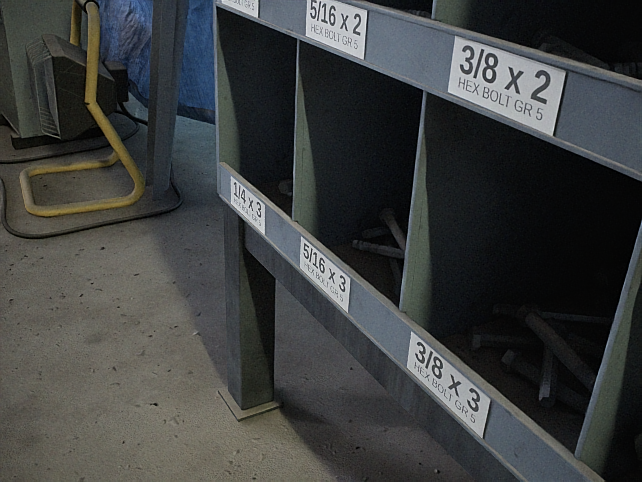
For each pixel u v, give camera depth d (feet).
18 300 3.049
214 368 2.688
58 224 3.723
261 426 2.413
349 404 2.536
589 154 0.908
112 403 2.483
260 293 2.264
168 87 3.558
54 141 4.807
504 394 1.349
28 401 2.470
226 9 1.828
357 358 1.650
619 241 1.709
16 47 4.354
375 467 2.264
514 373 1.410
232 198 2.070
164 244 3.572
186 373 2.653
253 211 1.949
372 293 1.468
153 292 3.158
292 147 2.239
